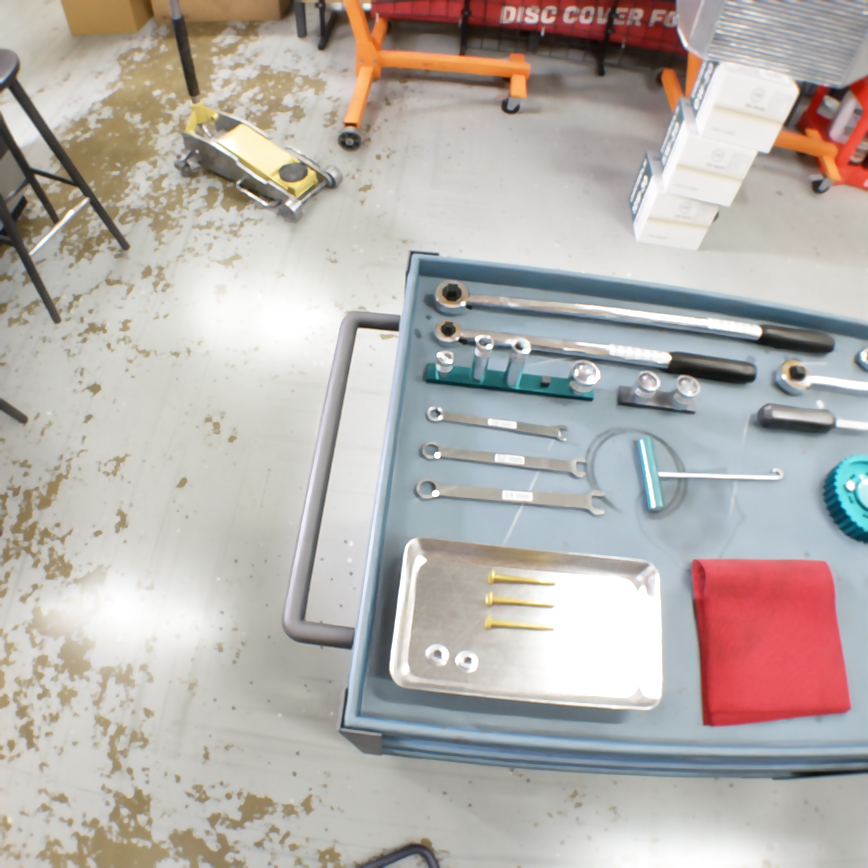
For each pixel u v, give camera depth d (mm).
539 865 1186
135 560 1510
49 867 1164
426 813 1243
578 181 2170
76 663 1387
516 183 2157
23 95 1436
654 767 791
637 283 758
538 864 1187
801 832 1181
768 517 640
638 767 793
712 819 1212
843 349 751
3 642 1404
